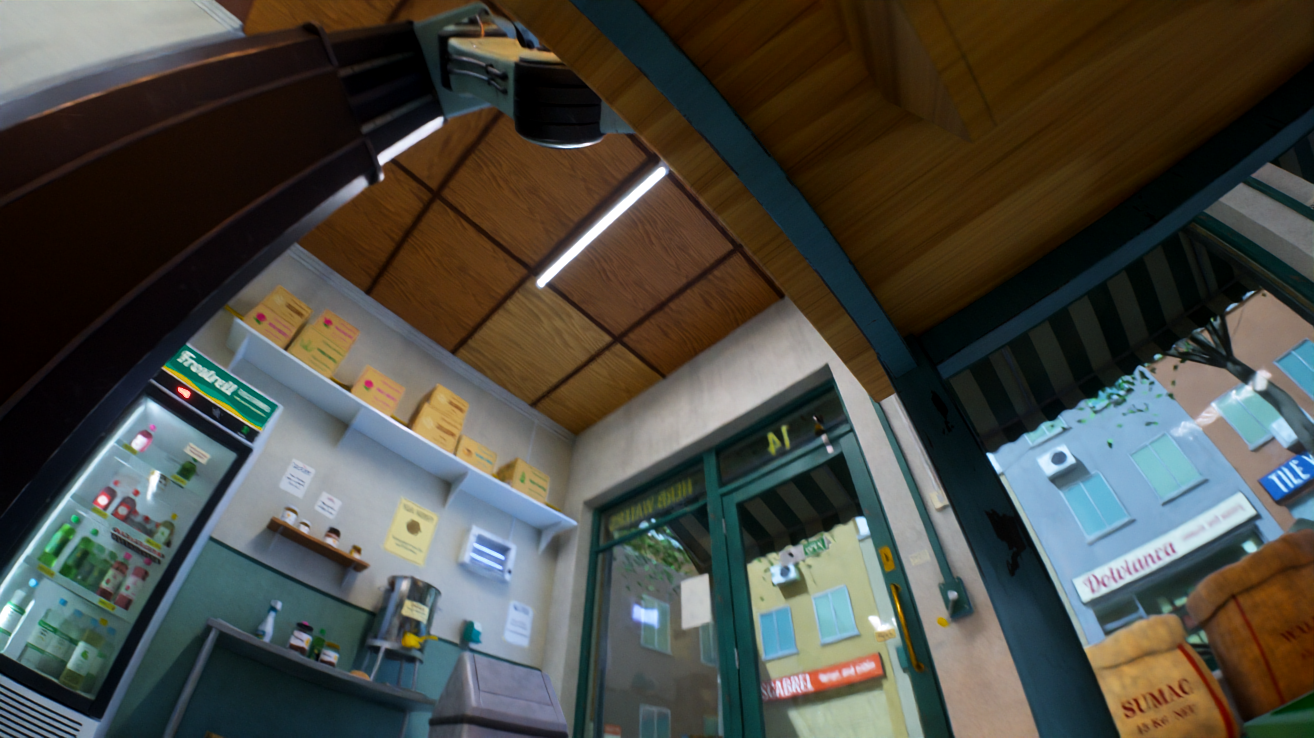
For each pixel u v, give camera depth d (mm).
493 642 2791
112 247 271
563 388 4124
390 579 2346
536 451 4089
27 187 199
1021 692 1155
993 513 264
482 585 2985
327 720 1834
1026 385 3181
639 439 3744
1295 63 188
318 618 2107
